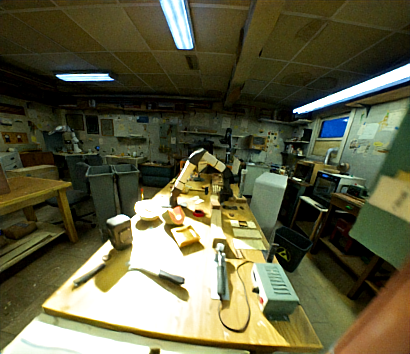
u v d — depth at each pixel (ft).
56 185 3.875
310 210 7.110
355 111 5.557
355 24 2.975
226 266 1.695
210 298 1.289
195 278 1.494
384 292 0.470
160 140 11.540
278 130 10.830
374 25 2.904
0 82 7.108
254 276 1.454
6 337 2.175
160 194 3.766
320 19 3.027
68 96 10.599
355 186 4.162
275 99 9.178
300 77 5.867
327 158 6.762
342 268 4.637
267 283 1.254
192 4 3.049
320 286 3.936
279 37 3.804
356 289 3.422
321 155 7.692
